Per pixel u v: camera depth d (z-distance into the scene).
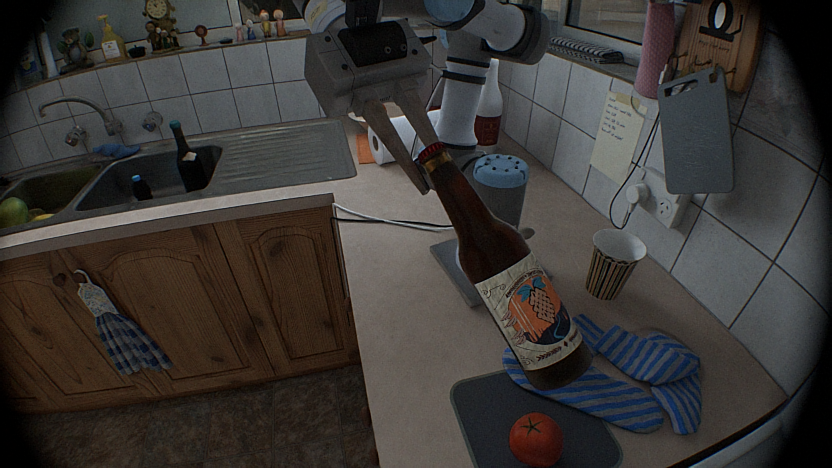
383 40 0.339
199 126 1.381
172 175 1.339
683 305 0.640
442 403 0.515
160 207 0.965
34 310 0.997
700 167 0.544
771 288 0.501
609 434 0.463
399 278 0.721
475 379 0.540
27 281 0.937
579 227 0.841
